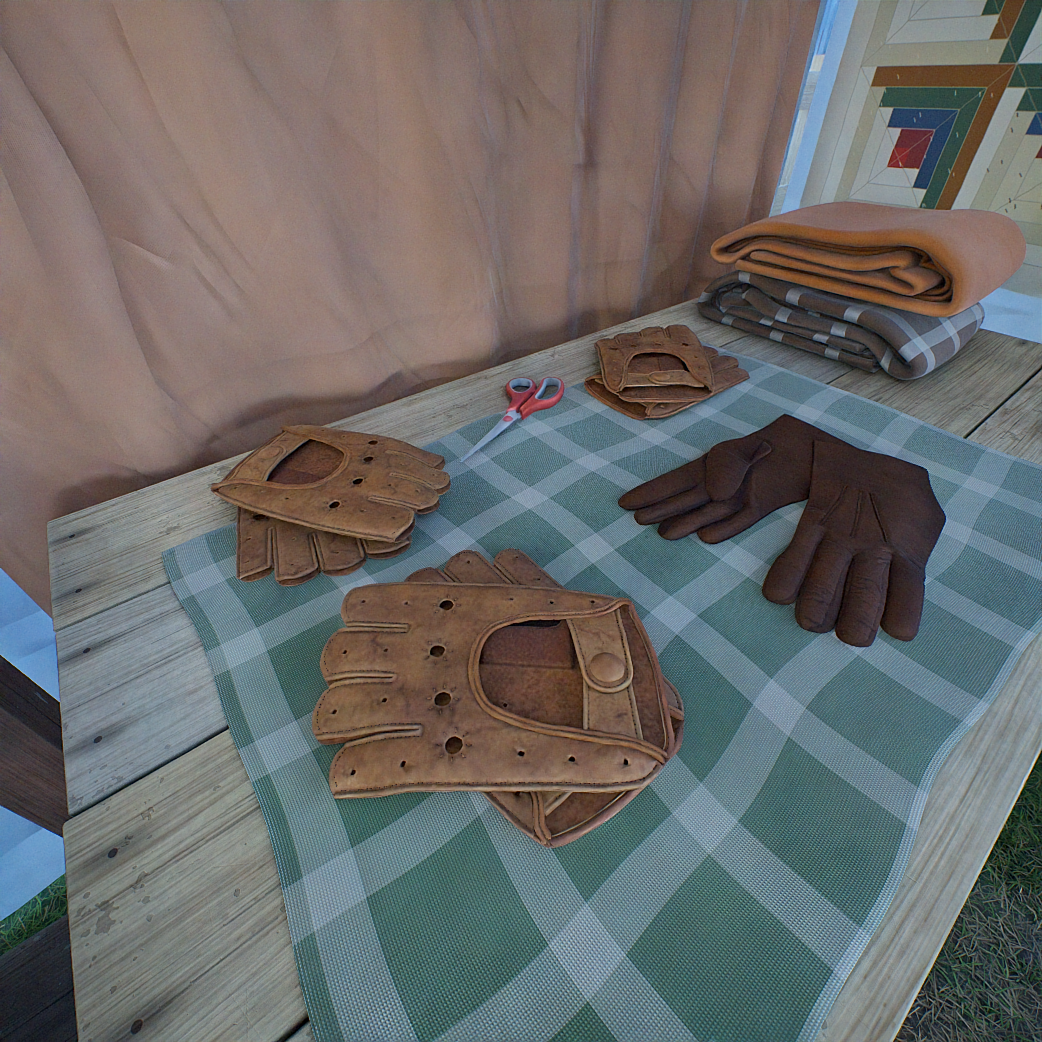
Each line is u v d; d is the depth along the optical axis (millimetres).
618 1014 214
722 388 625
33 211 386
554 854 259
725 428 570
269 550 418
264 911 244
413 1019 213
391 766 269
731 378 640
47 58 367
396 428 586
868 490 457
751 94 800
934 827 266
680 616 373
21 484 493
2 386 449
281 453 491
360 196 548
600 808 274
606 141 697
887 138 805
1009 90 679
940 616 367
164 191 448
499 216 662
